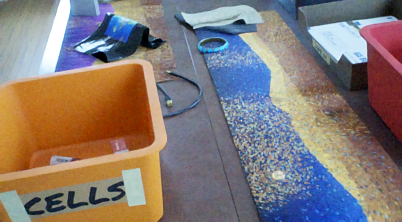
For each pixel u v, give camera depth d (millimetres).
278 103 979
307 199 740
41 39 3438
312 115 934
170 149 893
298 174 794
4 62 3170
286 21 1336
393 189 738
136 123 924
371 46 837
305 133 884
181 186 803
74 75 863
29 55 3222
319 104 964
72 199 672
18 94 862
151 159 661
